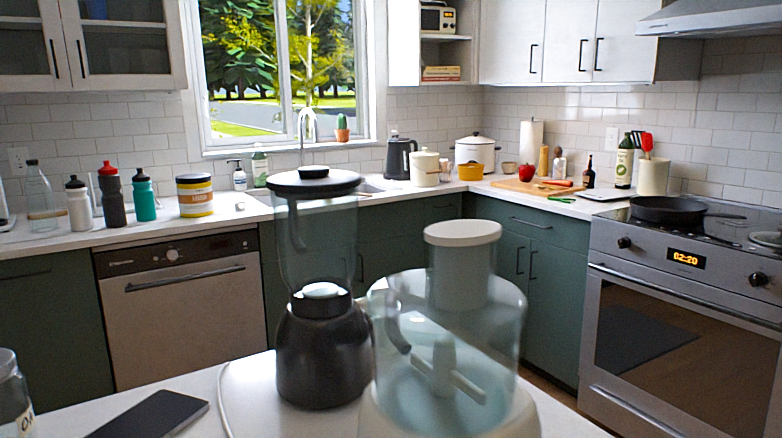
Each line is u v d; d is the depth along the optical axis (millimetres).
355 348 818
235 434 770
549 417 796
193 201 2051
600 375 2070
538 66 2519
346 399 820
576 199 2271
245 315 2185
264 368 949
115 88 2006
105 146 2309
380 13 2873
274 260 2219
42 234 1863
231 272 2056
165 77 2088
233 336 2177
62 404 1899
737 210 2012
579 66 2269
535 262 2358
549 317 2334
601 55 2214
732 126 2108
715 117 2159
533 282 2388
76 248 1785
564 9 2341
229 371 941
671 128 2326
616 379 2006
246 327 2199
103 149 2308
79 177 2283
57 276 1803
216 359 2160
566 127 2824
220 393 874
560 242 2214
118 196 1912
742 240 1637
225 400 854
